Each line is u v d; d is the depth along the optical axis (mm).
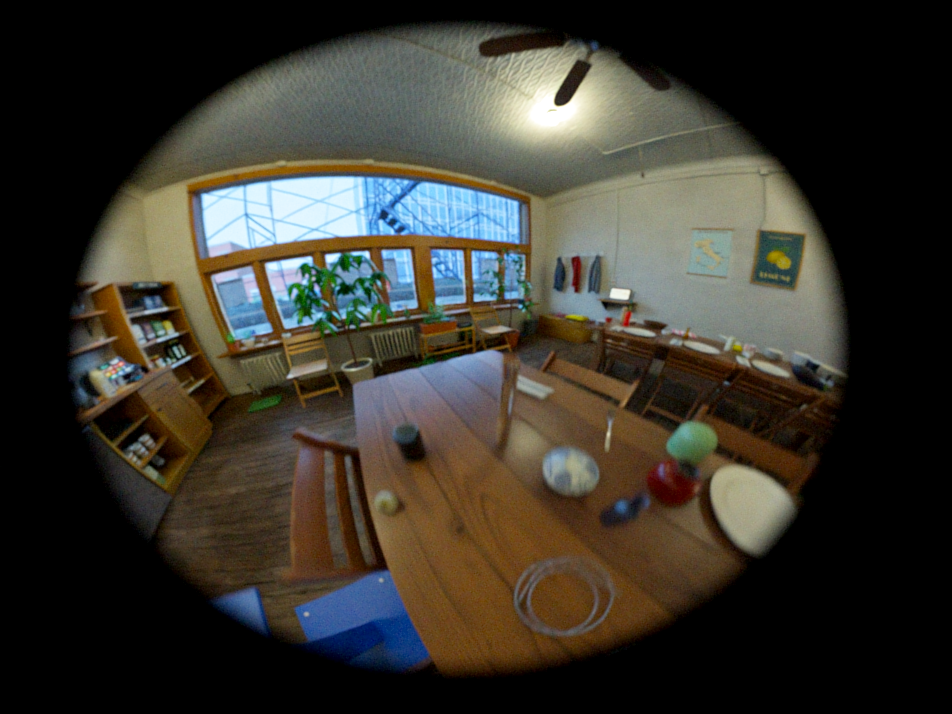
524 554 202
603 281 2694
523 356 2678
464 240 2584
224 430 1193
